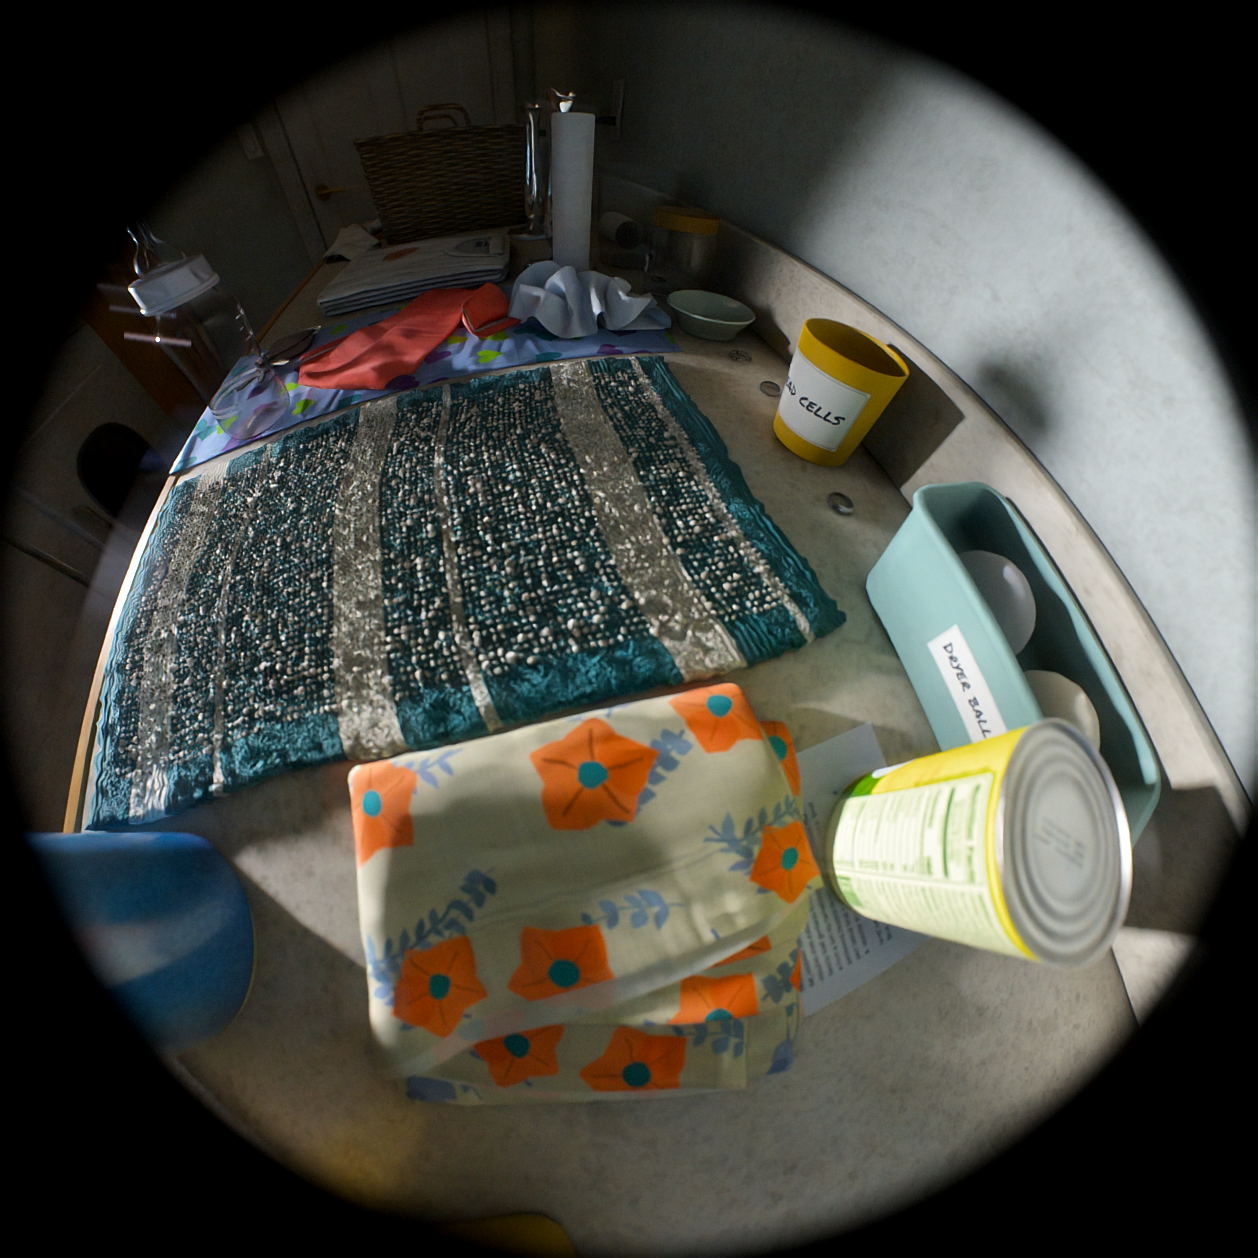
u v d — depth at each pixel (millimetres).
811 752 183
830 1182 85
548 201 335
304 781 150
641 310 326
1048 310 131
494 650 186
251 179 767
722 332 342
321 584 192
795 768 165
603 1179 86
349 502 217
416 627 187
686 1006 115
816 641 210
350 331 336
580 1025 108
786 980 125
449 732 167
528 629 193
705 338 353
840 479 274
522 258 462
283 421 259
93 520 565
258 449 235
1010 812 78
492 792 140
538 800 143
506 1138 92
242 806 138
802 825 155
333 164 860
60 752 438
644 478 243
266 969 107
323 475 227
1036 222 114
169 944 75
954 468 221
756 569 220
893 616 206
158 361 882
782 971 127
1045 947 60
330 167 866
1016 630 153
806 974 134
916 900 98
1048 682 142
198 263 136
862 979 132
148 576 177
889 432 267
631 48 339
